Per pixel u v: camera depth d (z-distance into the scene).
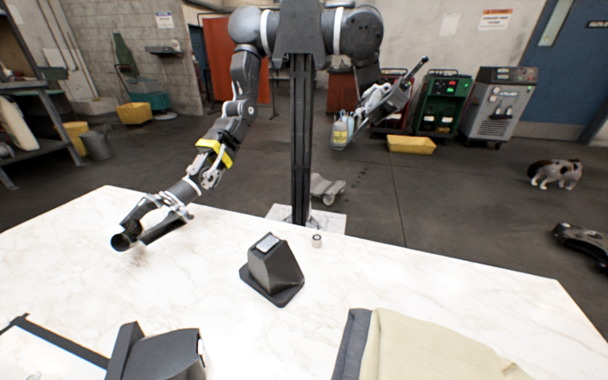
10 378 0.294
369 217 1.819
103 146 2.731
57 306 0.379
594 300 1.205
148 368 0.253
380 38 0.532
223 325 0.355
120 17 4.340
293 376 0.299
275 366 0.309
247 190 2.171
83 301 0.388
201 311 0.375
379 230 1.681
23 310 0.373
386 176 2.468
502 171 2.615
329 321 0.363
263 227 0.563
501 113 2.979
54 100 2.717
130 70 4.505
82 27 4.658
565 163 2.121
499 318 0.370
